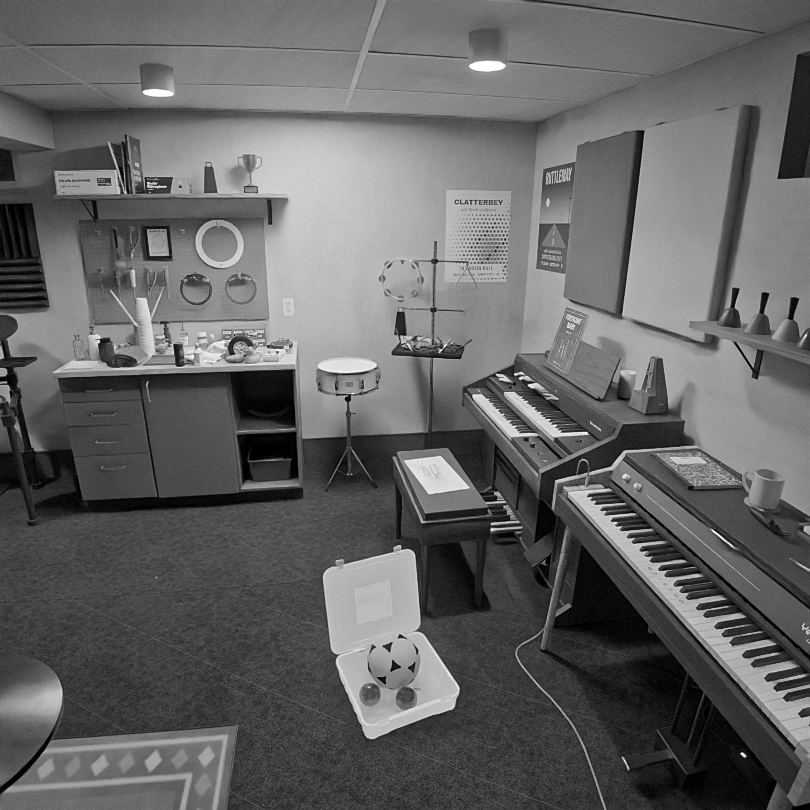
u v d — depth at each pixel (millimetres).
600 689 1957
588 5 1460
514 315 3707
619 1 1419
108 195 2825
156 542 2832
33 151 2904
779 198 1597
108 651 2091
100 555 2705
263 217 3236
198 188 3121
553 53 1915
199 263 3249
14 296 3090
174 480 3088
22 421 3207
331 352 3580
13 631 2165
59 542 2801
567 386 2449
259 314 3410
